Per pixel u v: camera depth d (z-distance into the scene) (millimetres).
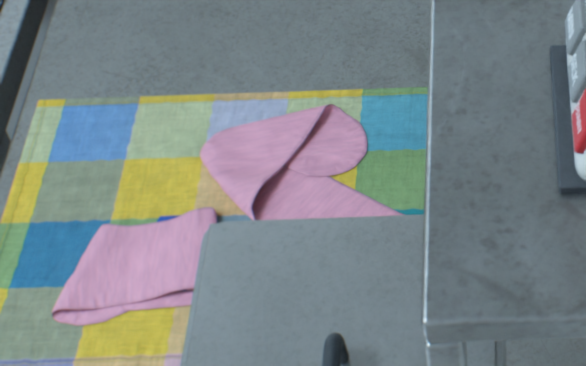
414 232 851
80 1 1336
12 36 1301
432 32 480
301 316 806
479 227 417
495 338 399
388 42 1291
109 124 1216
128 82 1255
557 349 1045
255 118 1220
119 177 1172
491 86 460
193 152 1192
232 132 1193
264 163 1173
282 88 1248
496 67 467
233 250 841
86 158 1187
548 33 479
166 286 1076
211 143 1182
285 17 1317
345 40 1293
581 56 429
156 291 1077
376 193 1157
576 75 430
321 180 1164
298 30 1304
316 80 1255
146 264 1097
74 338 1054
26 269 1102
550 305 396
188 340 798
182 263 1089
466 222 419
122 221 1137
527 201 424
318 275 827
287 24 1310
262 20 1314
